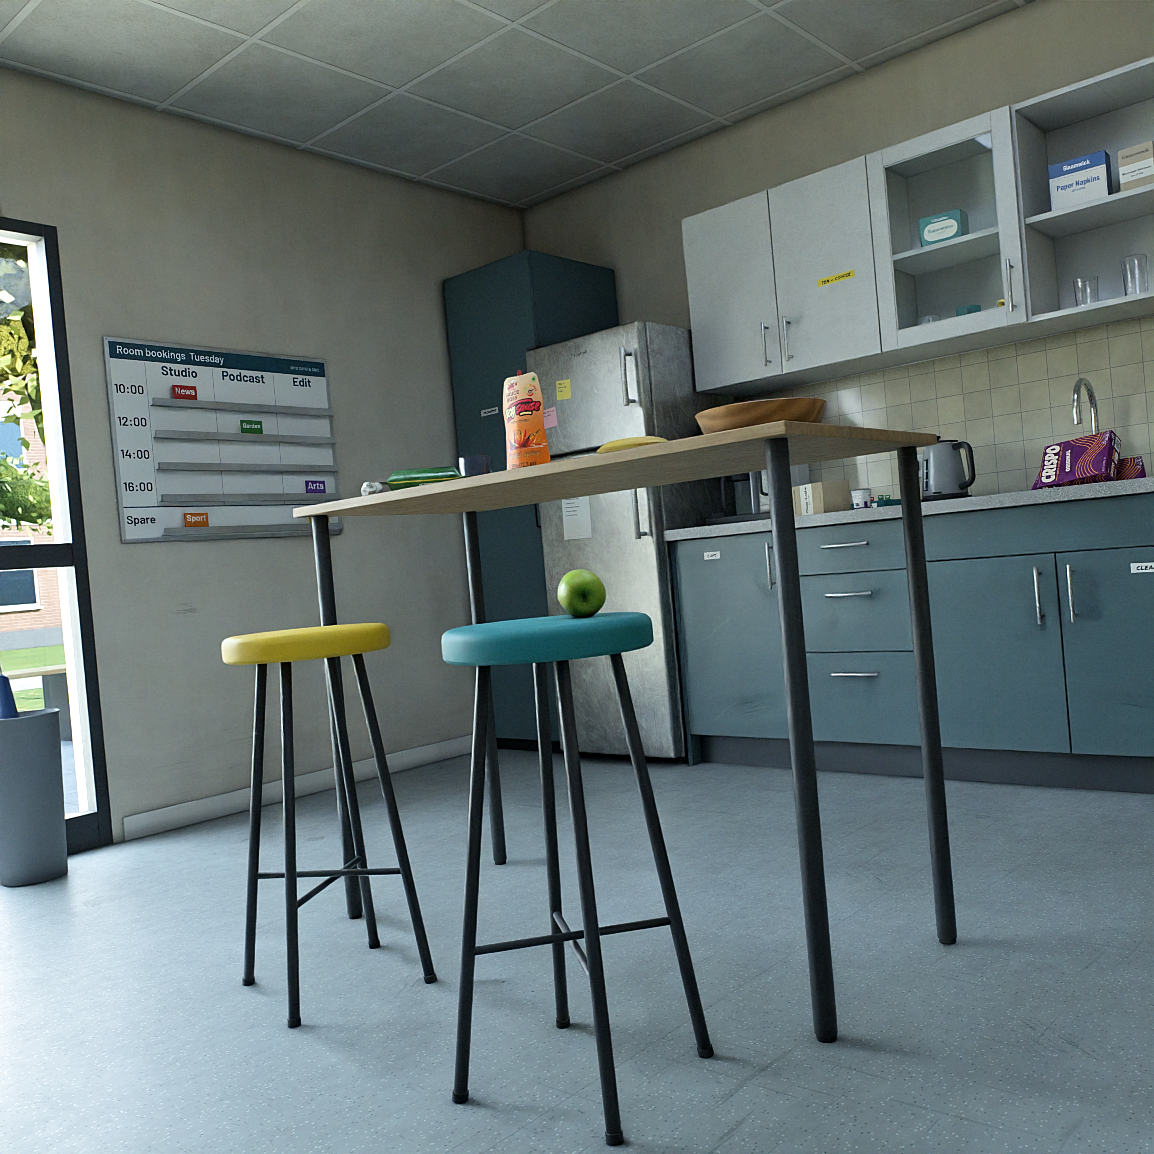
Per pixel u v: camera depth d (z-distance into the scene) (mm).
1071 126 3562
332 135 4213
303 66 3639
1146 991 1790
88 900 2918
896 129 3981
